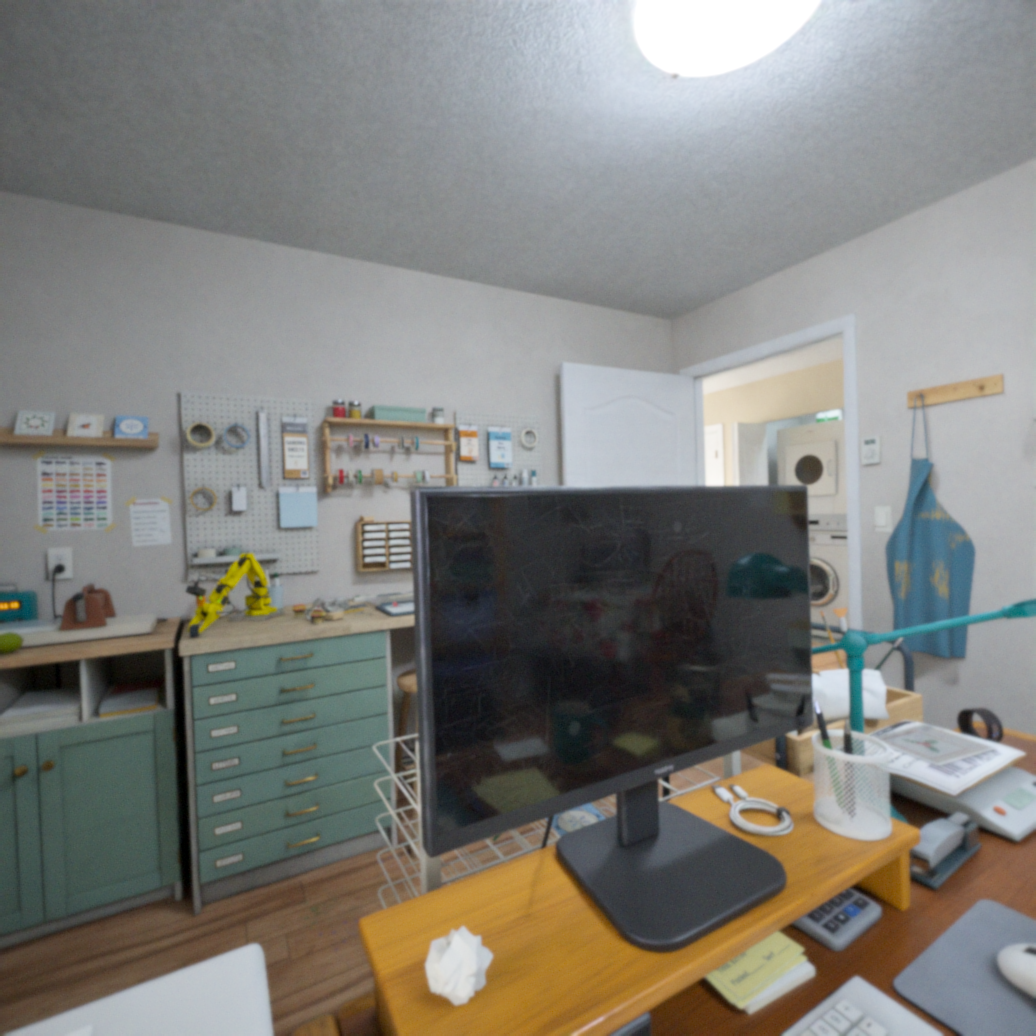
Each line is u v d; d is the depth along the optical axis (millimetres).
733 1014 526
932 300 2236
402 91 1546
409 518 2659
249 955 464
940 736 954
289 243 2373
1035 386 1968
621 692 567
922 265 2263
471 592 485
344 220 2204
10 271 1952
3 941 1608
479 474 2815
